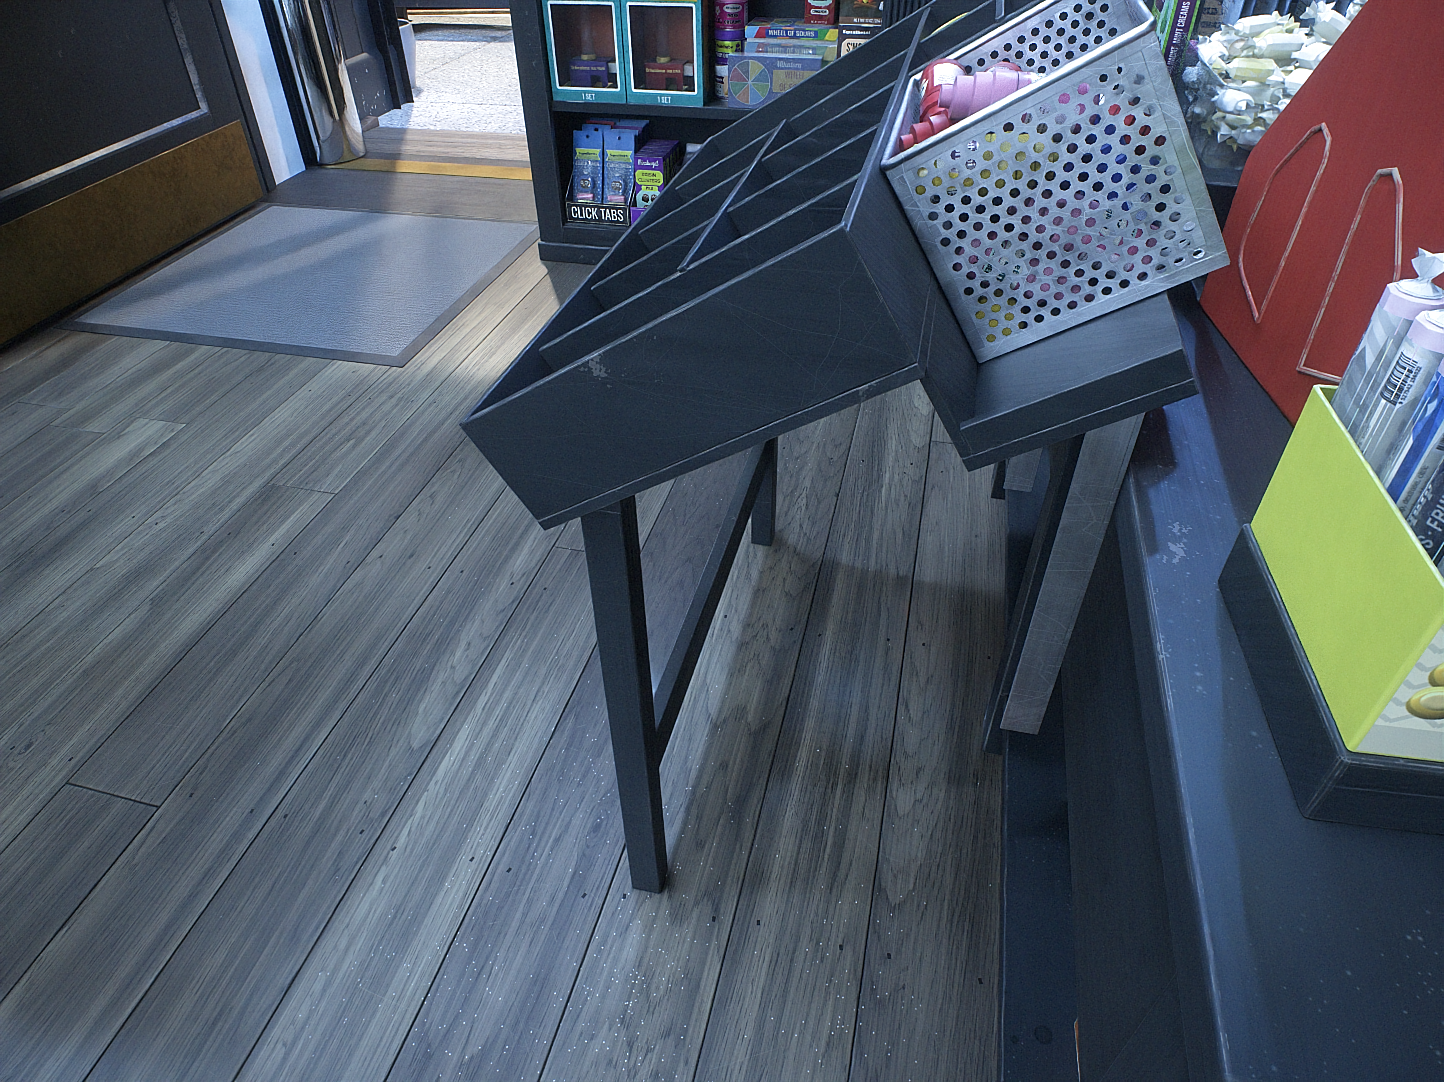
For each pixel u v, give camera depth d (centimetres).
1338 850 30.9
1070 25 61.6
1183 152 46.4
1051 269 52.3
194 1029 79.3
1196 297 65.0
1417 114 41.3
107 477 146.0
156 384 169.5
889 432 152.4
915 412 157.2
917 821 94.8
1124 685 53.7
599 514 59.1
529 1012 80.3
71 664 113.9
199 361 176.2
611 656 67.8
